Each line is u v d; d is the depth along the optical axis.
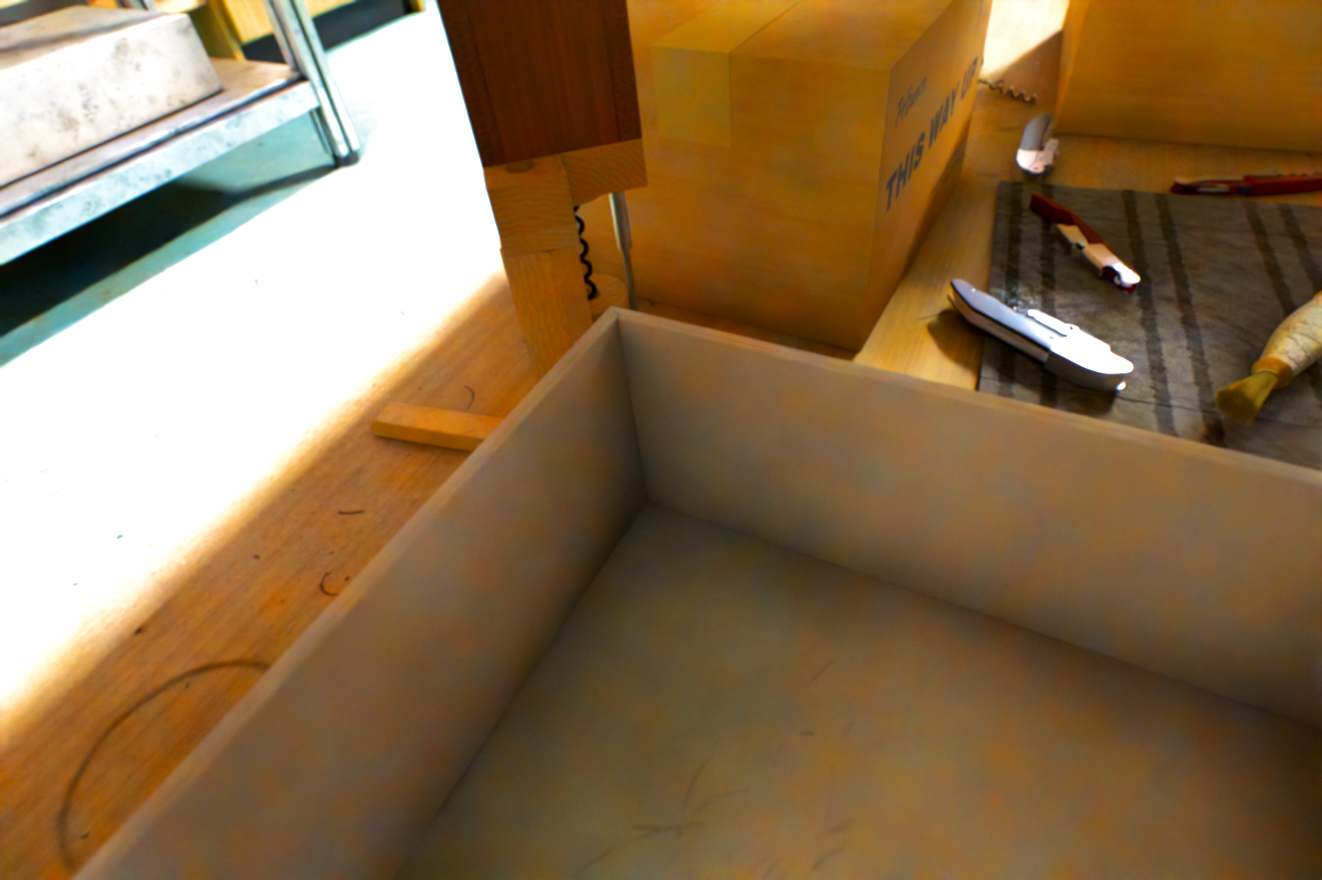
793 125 0.392
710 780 0.280
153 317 0.914
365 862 0.246
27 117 0.869
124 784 0.299
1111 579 0.276
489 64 0.272
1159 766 0.273
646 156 0.449
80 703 0.327
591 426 0.309
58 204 0.859
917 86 0.406
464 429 0.420
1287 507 0.226
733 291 0.484
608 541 0.353
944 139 0.517
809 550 0.349
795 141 0.397
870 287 0.440
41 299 0.966
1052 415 0.246
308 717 0.206
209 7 1.433
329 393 0.474
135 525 0.661
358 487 0.411
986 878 0.251
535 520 0.288
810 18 0.418
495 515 0.263
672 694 0.306
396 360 0.495
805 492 0.323
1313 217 0.537
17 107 0.858
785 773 0.280
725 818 0.270
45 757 0.310
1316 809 0.259
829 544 0.339
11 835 0.287
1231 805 0.262
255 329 0.879
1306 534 0.229
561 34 0.272
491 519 0.261
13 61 0.883
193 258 1.018
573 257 0.325
